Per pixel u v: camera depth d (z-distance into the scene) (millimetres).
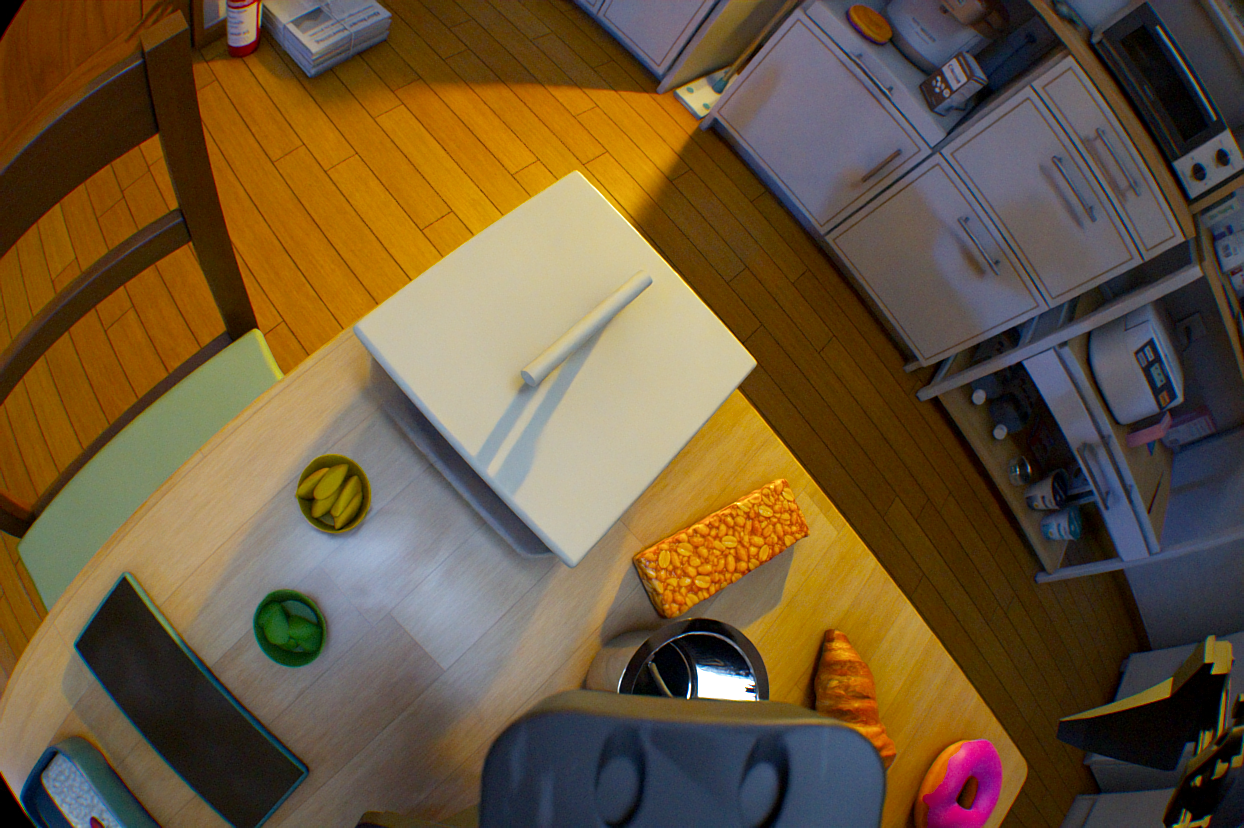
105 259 350
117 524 434
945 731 441
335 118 1107
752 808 62
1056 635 1577
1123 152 796
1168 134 755
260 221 996
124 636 233
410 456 343
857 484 1373
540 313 311
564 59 1381
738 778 62
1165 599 1649
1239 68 595
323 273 1027
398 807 281
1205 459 1299
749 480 427
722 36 1348
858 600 437
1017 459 1501
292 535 304
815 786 62
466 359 290
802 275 1475
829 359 1436
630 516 386
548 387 303
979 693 1380
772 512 410
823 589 428
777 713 73
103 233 839
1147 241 857
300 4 1047
